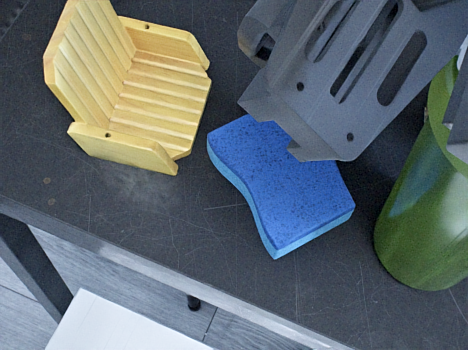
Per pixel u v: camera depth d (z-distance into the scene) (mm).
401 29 228
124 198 487
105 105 495
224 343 1179
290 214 457
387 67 225
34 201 484
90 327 580
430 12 235
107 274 1224
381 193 496
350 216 488
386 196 496
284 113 212
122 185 492
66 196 486
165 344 576
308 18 210
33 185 489
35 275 728
